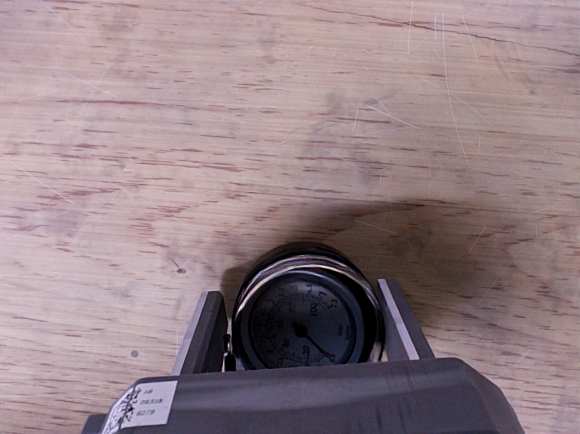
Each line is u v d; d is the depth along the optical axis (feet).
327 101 0.595
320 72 0.590
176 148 0.596
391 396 0.342
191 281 0.621
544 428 0.672
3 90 0.578
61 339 0.626
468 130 0.607
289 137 0.599
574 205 0.627
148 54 0.578
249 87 0.589
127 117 0.588
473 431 0.311
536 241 0.632
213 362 0.497
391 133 0.604
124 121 0.589
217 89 0.588
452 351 0.650
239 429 0.326
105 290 0.618
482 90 0.601
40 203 0.599
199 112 0.591
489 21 0.589
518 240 0.631
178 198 0.605
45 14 0.567
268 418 0.332
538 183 0.621
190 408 0.346
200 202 0.607
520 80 0.601
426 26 0.587
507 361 0.655
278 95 0.592
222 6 0.574
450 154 0.611
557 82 0.603
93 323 0.624
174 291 0.622
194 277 0.621
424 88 0.597
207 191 0.605
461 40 0.591
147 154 0.596
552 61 0.599
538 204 0.625
